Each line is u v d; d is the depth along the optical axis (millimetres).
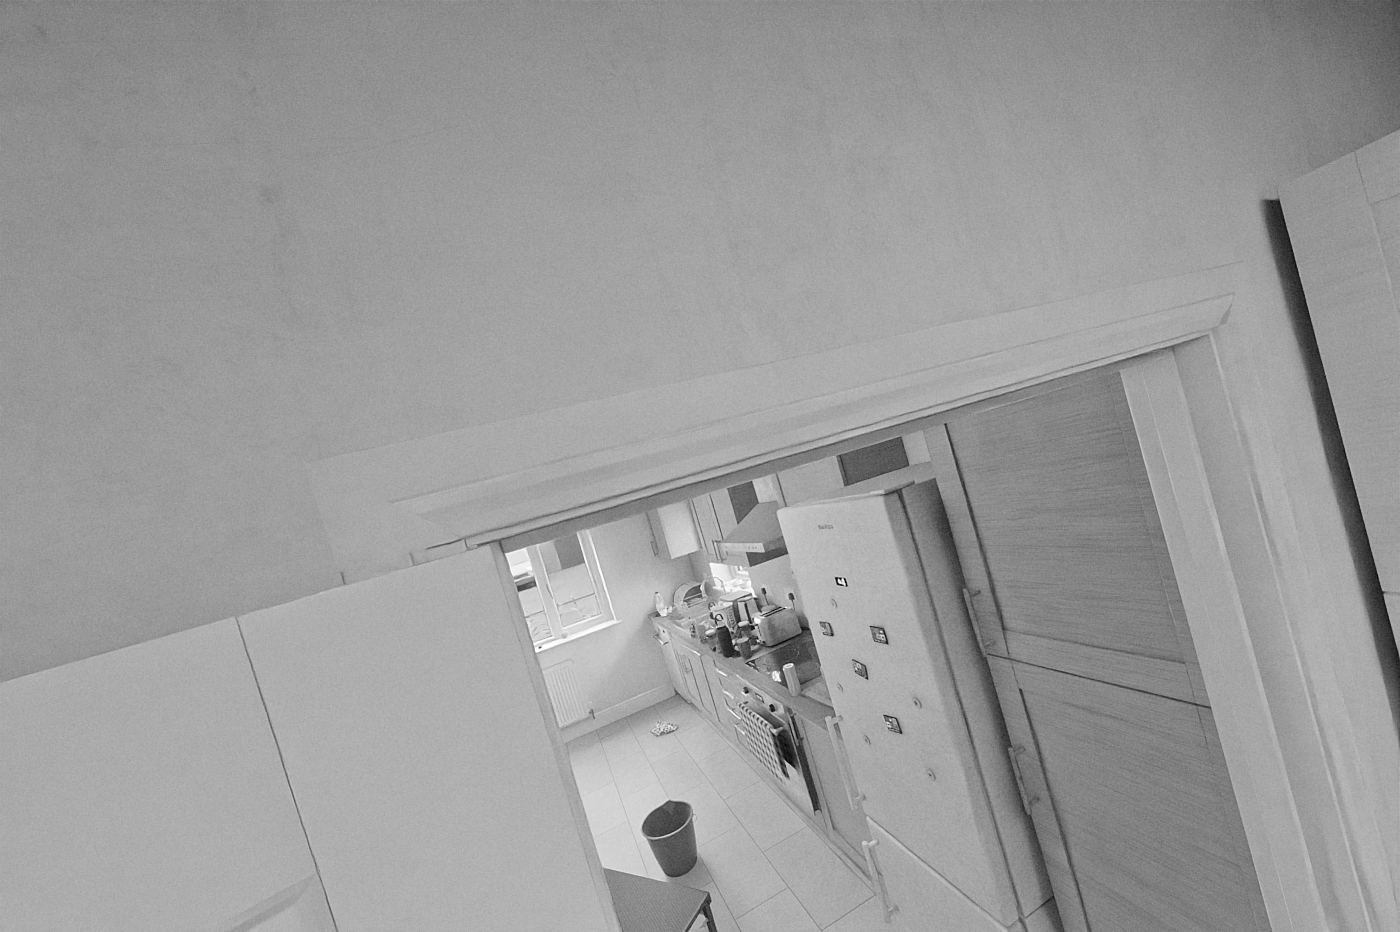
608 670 5230
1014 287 518
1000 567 1166
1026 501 1060
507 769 288
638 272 391
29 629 269
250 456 304
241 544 300
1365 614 686
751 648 3261
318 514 313
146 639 284
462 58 360
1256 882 860
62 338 281
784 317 429
